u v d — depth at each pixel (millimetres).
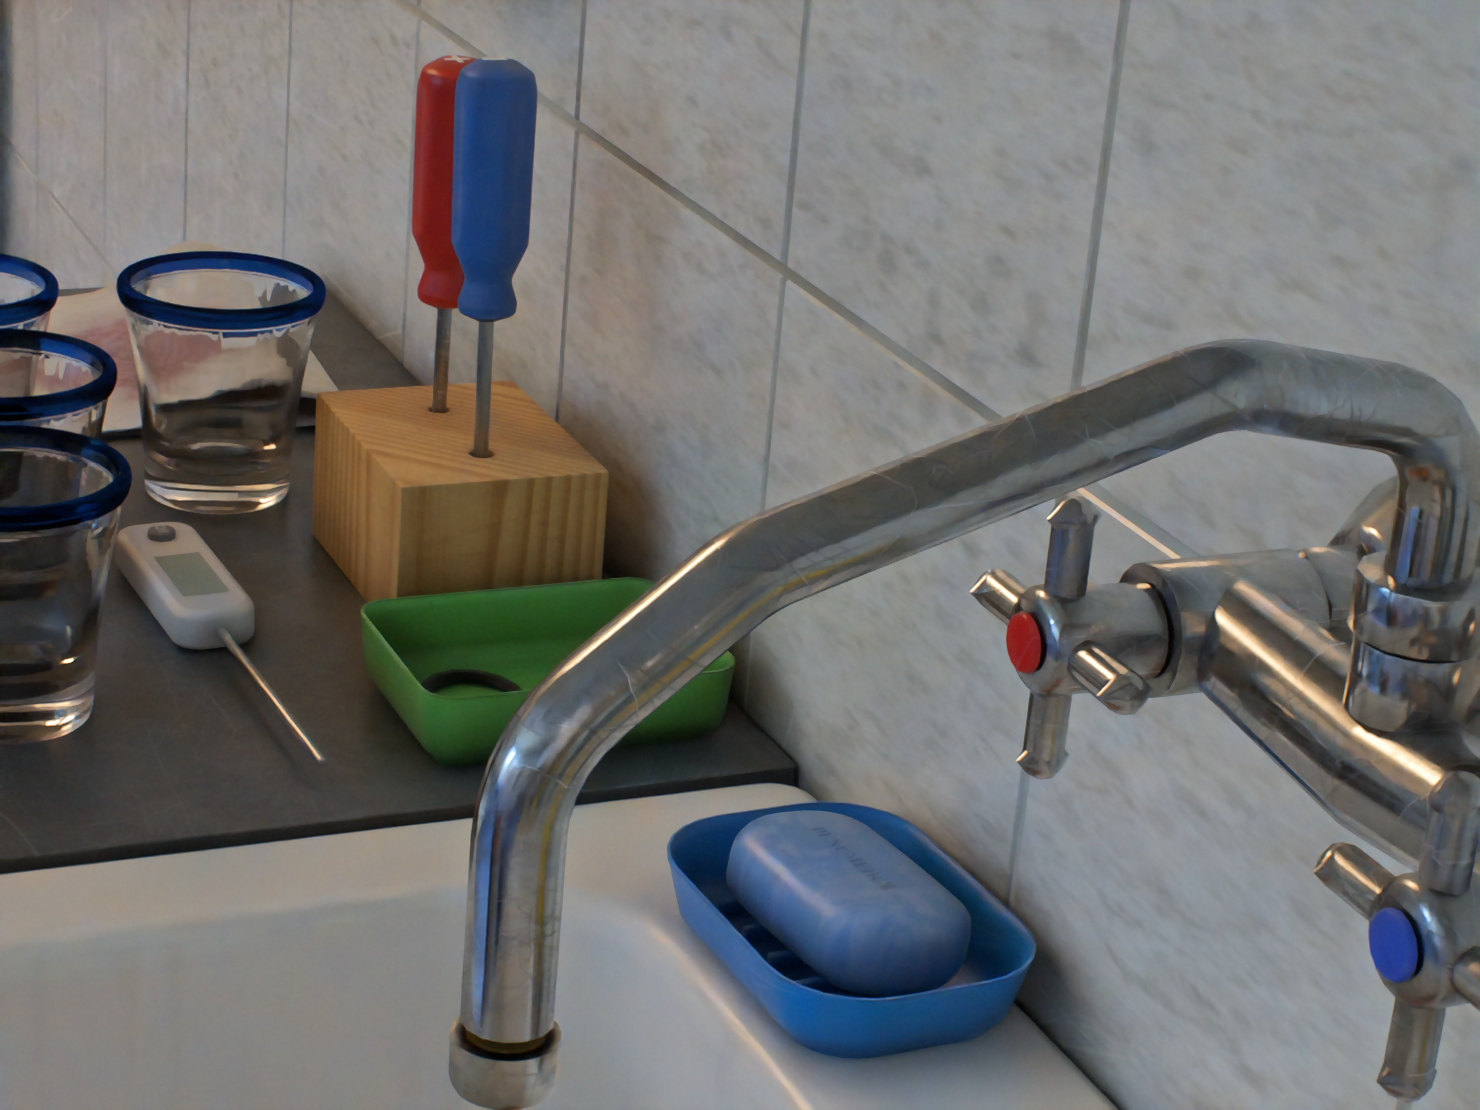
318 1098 1025
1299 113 820
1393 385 650
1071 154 927
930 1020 942
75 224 2152
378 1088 1033
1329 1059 841
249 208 1745
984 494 615
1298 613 735
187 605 1181
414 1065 1036
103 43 2031
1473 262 759
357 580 1247
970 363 994
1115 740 930
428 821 1078
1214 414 631
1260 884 865
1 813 1047
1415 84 774
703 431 1192
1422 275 777
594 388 1291
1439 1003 609
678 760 1129
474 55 1395
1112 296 912
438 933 1024
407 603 1170
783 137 1106
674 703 1129
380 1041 1028
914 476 612
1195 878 895
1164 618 741
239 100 1746
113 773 1082
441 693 1156
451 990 1032
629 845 1064
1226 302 858
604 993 1028
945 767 1031
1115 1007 942
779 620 1141
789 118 1101
